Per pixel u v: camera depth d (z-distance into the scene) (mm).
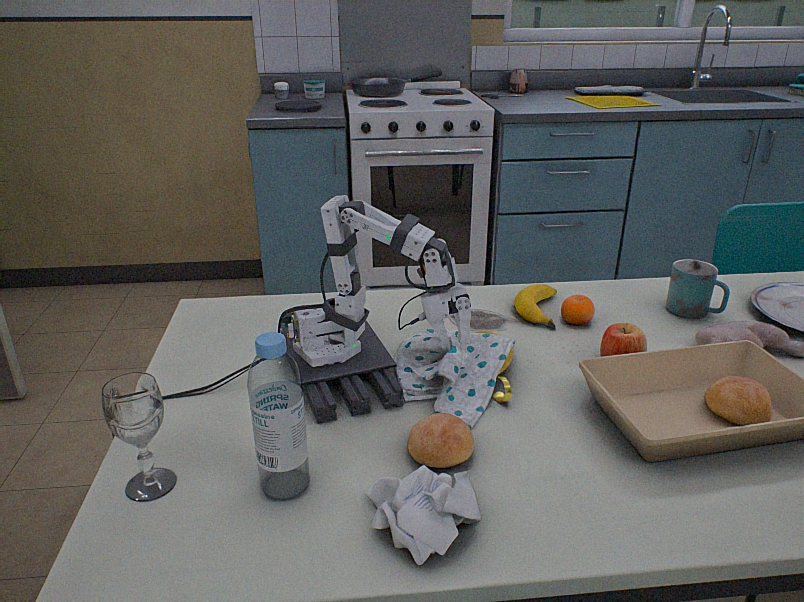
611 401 895
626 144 2520
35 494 1870
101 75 2783
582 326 1214
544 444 900
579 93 2826
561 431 927
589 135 2451
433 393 1006
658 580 713
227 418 955
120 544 739
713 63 3035
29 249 3082
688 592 764
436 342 1005
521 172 2525
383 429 931
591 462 866
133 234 3103
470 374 1008
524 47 2914
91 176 2964
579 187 2577
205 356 1116
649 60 2998
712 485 826
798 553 727
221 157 2988
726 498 805
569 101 2674
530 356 1115
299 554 726
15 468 1971
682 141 2539
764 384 997
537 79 2967
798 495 810
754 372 1018
